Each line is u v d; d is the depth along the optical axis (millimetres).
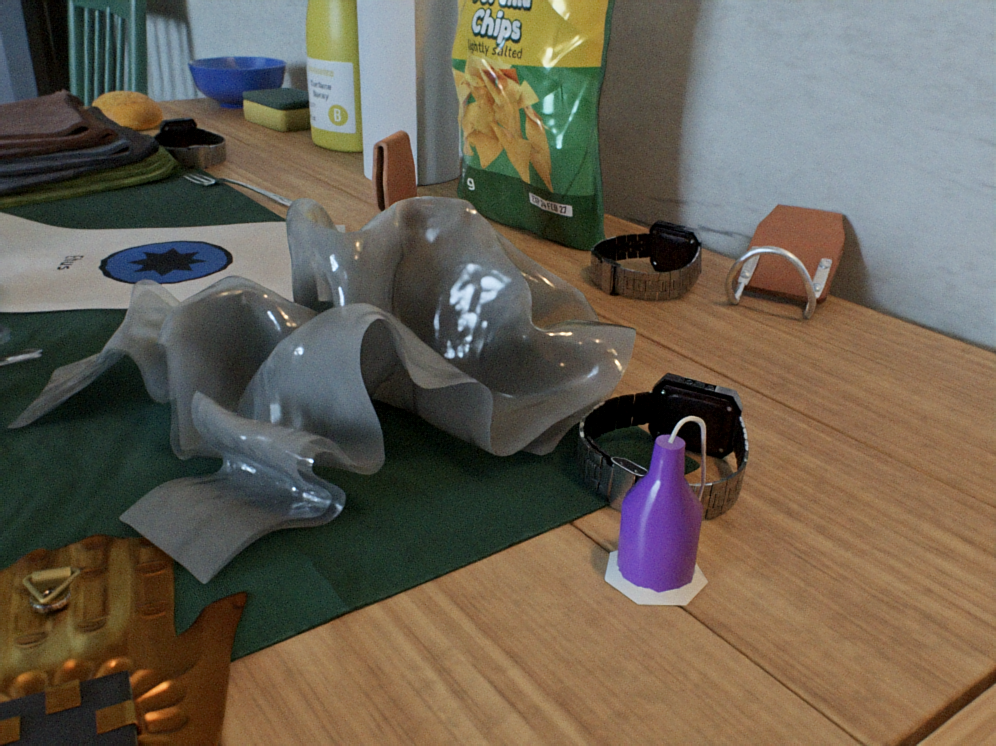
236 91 1111
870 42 561
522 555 342
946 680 289
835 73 585
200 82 1116
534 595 321
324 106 925
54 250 630
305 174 852
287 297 561
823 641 304
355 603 312
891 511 374
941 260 556
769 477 395
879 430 435
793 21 600
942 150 540
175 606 310
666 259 617
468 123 696
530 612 313
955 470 404
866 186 586
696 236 595
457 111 828
